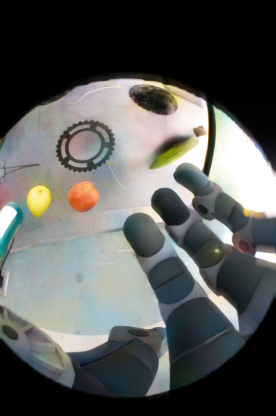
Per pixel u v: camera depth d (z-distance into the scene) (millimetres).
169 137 137
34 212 154
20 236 217
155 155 178
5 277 117
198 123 75
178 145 135
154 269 55
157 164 180
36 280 148
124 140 142
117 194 248
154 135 135
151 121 103
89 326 109
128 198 264
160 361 60
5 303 71
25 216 196
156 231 60
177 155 151
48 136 77
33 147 77
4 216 106
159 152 172
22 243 197
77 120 75
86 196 172
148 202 288
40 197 143
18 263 166
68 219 259
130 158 179
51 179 162
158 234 60
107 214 268
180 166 52
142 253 62
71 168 161
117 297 146
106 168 188
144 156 179
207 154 170
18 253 188
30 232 228
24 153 73
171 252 57
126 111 79
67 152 129
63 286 151
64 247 211
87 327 108
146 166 200
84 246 215
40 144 82
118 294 150
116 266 185
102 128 108
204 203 53
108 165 183
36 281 147
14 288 116
